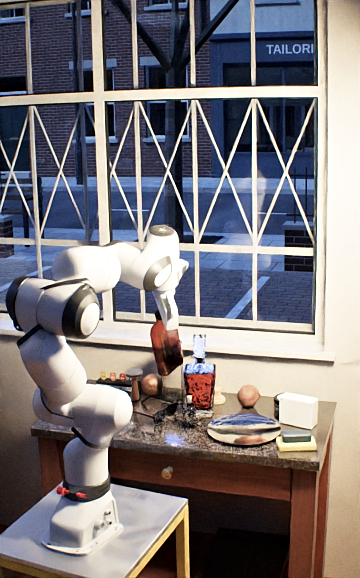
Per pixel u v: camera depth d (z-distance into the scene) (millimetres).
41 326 1573
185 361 2577
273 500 2601
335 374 2423
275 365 2480
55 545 1780
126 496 2034
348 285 2342
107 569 1696
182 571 2047
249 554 2533
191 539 2649
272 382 2497
